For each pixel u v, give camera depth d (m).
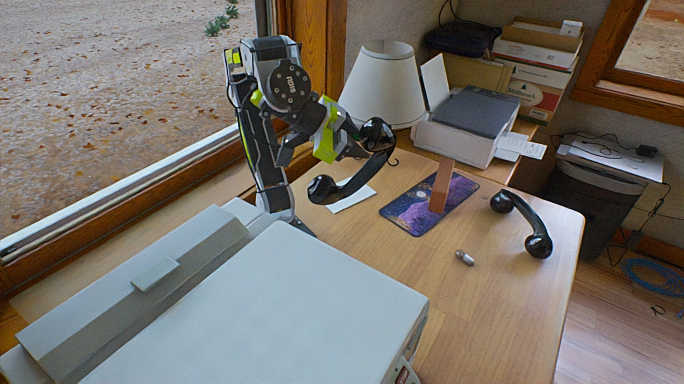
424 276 0.831
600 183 1.645
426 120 1.415
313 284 0.558
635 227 1.934
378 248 0.893
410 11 1.462
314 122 0.609
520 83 1.647
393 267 0.848
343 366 0.461
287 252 0.606
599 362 1.468
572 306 1.673
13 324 0.670
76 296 0.499
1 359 0.454
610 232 1.755
